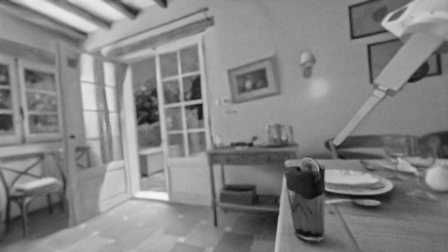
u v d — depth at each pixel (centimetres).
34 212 242.4
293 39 177.6
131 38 257.5
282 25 180.9
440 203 48.2
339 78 164.4
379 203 48.6
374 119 155.9
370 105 30.5
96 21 252.4
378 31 152.0
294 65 178.2
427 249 32.8
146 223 196.1
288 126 182.6
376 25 152.3
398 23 30.5
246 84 196.5
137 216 214.2
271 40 185.5
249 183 200.4
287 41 179.7
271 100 187.9
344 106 163.8
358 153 161.3
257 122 194.3
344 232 39.4
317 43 169.9
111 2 216.9
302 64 168.4
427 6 25.1
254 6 190.6
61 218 225.7
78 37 284.4
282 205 54.4
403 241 35.3
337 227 41.4
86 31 288.9
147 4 239.1
